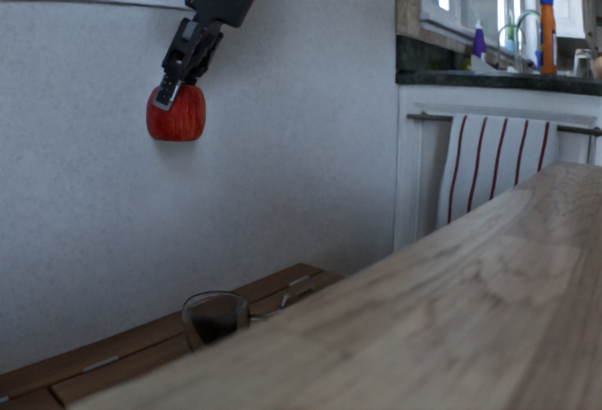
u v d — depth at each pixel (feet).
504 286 0.512
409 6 4.230
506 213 0.857
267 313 2.587
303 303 0.482
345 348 0.391
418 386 0.330
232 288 2.987
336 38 3.463
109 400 0.304
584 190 1.099
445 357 0.369
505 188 3.554
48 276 2.004
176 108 1.719
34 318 1.958
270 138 3.067
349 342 0.401
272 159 3.110
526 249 0.641
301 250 3.493
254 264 3.118
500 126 3.508
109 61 2.102
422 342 0.397
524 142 3.396
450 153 3.831
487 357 0.363
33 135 1.862
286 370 0.357
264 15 2.852
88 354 2.099
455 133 3.765
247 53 2.796
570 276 0.528
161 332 2.381
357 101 3.796
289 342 0.402
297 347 0.393
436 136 4.141
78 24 1.932
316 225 3.594
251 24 2.781
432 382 0.334
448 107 4.017
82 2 1.921
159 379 0.337
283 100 3.110
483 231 0.738
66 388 1.792
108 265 2.265
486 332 0.407
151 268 2.479
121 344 2.226
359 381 0.341
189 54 1.555
